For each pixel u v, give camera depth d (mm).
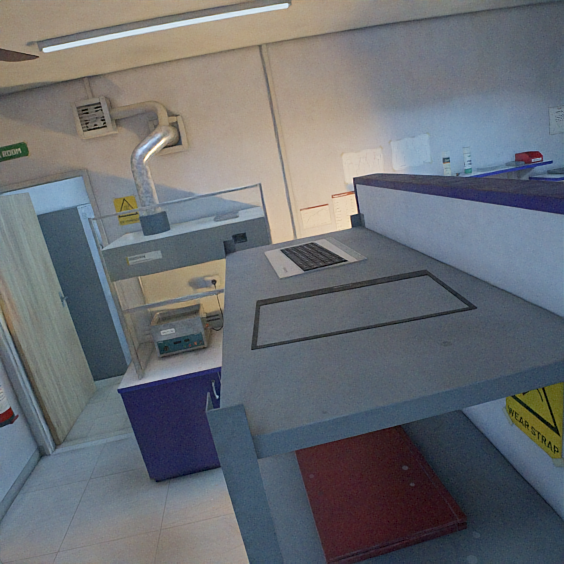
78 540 2383
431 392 420
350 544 600
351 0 2158
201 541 2234
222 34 2330
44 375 3346
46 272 3707
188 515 2429
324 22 2464
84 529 2458
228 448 405
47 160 2719
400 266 841
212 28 2195
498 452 742
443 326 554
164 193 2864
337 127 2883
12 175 2716
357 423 417
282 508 718
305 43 2717
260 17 2168
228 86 2733
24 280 3336
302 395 461
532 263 555
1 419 2687
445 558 574
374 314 636
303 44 2718
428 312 606
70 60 2225
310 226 3043
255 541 439
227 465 410
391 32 2759
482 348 482
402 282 749
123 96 2674
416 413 423
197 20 1916
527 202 534
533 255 549
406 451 760
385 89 2853
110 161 2768
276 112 2799
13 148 2673
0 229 3143
